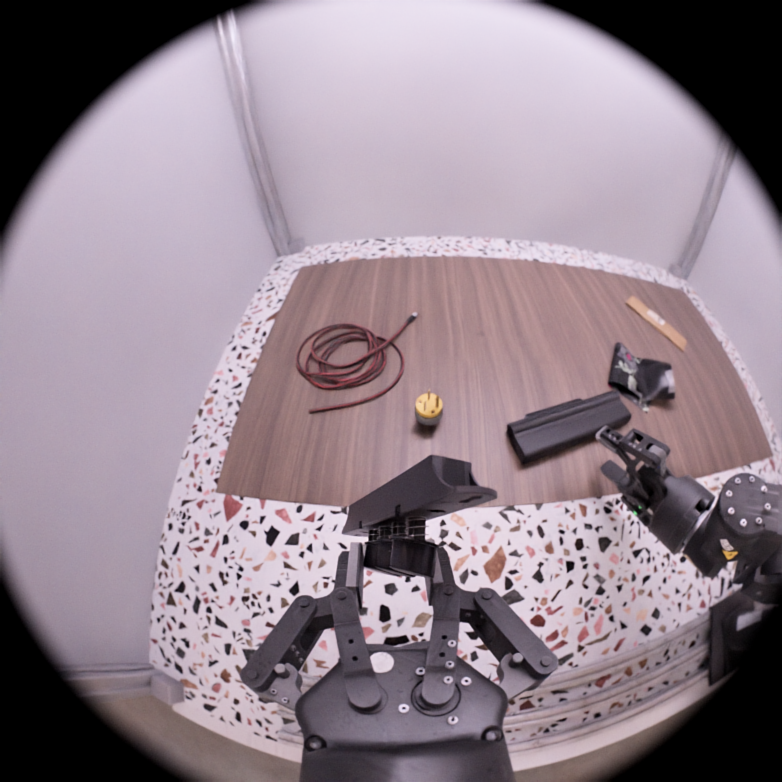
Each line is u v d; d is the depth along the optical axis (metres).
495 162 0.559
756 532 0.087
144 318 0.341
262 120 0.454
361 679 0.081
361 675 0.083
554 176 0.556
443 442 0.421
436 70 0.362
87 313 0.229
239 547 0.356
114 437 0.291
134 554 0.293
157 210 0.311
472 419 0.437
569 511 0.348
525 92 0.374
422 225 0.739
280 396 0.490
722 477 0.316
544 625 0.272
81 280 0.207
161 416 0.393
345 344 0.542
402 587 0.321
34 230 0.110
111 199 0.211
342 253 0.747
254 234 0.637
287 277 0.708
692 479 0.197
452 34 0.270
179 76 0.196
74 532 0.195
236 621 0.296
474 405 0.450
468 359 0.500
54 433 0.187
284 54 0.302
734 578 0.119
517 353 0.500
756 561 0.091
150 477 0.359
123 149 0.187
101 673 0.132
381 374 0.496
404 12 0.225
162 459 0.390
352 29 0.264
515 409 0.440
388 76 0.382
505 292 0.598
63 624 0.126
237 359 0.555
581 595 0.284
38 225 0.113
